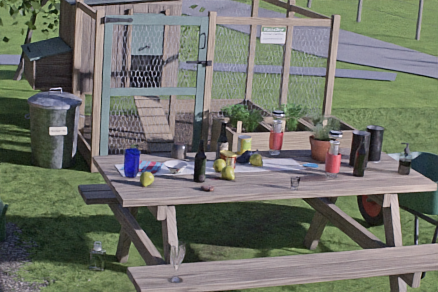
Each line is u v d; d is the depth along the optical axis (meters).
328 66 7.383
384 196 4.757
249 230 6.030
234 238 5.850
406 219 6.427
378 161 5.147
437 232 5.263
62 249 5.498
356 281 5.326
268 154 5.155
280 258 4.462
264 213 6.367
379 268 4.410
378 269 4.399
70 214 6.087
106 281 5.102
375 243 4.857
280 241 5.874
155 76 8.523
